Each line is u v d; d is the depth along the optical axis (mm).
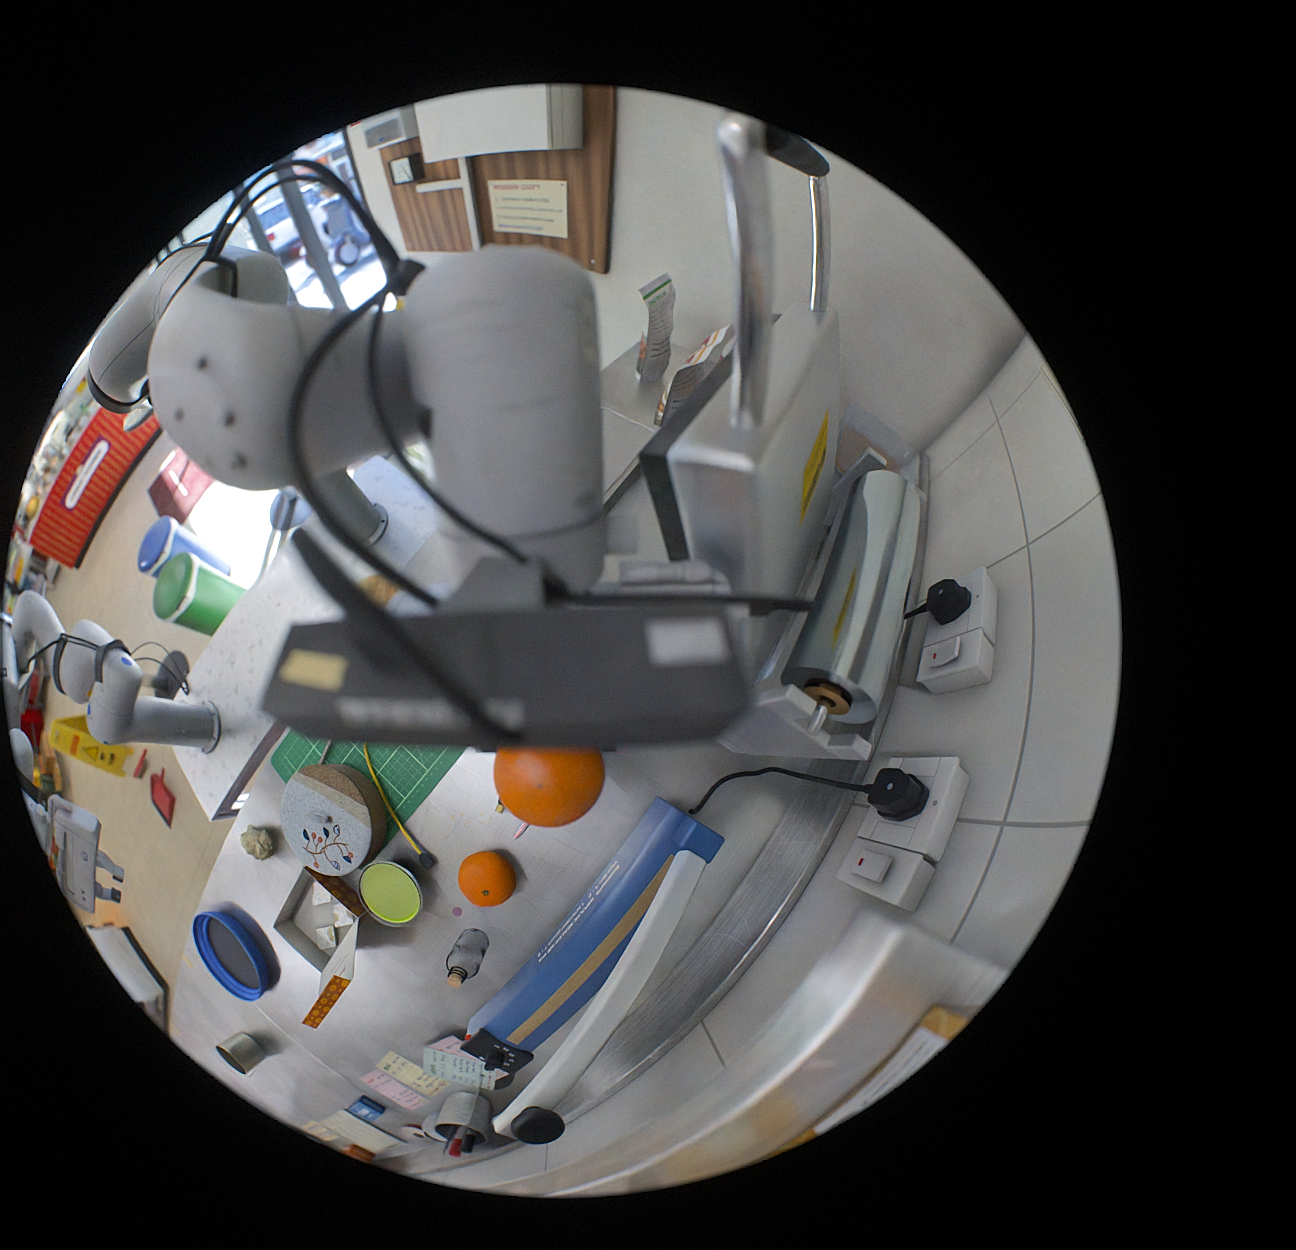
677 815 356
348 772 402
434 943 372
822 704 228
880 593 212
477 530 108
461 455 112
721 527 155
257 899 375
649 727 78
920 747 261
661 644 80
